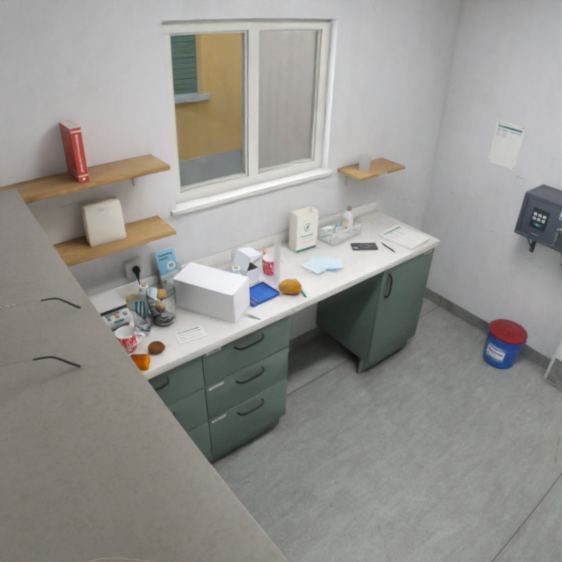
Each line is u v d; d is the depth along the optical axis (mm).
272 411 2571
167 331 2047
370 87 2700
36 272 795
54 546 396
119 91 1802
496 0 2688
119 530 417
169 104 2023
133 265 2166
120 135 1890
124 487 457
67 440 501
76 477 462
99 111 1787
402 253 2736
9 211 1008
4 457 474
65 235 1925
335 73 2482
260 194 2532
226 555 404
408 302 3039
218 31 2021
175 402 2038
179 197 2276
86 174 1700
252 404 2418
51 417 527
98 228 1874
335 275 2499
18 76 1534
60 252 1849
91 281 2102
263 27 2140
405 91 2916
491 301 3474
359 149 2882
